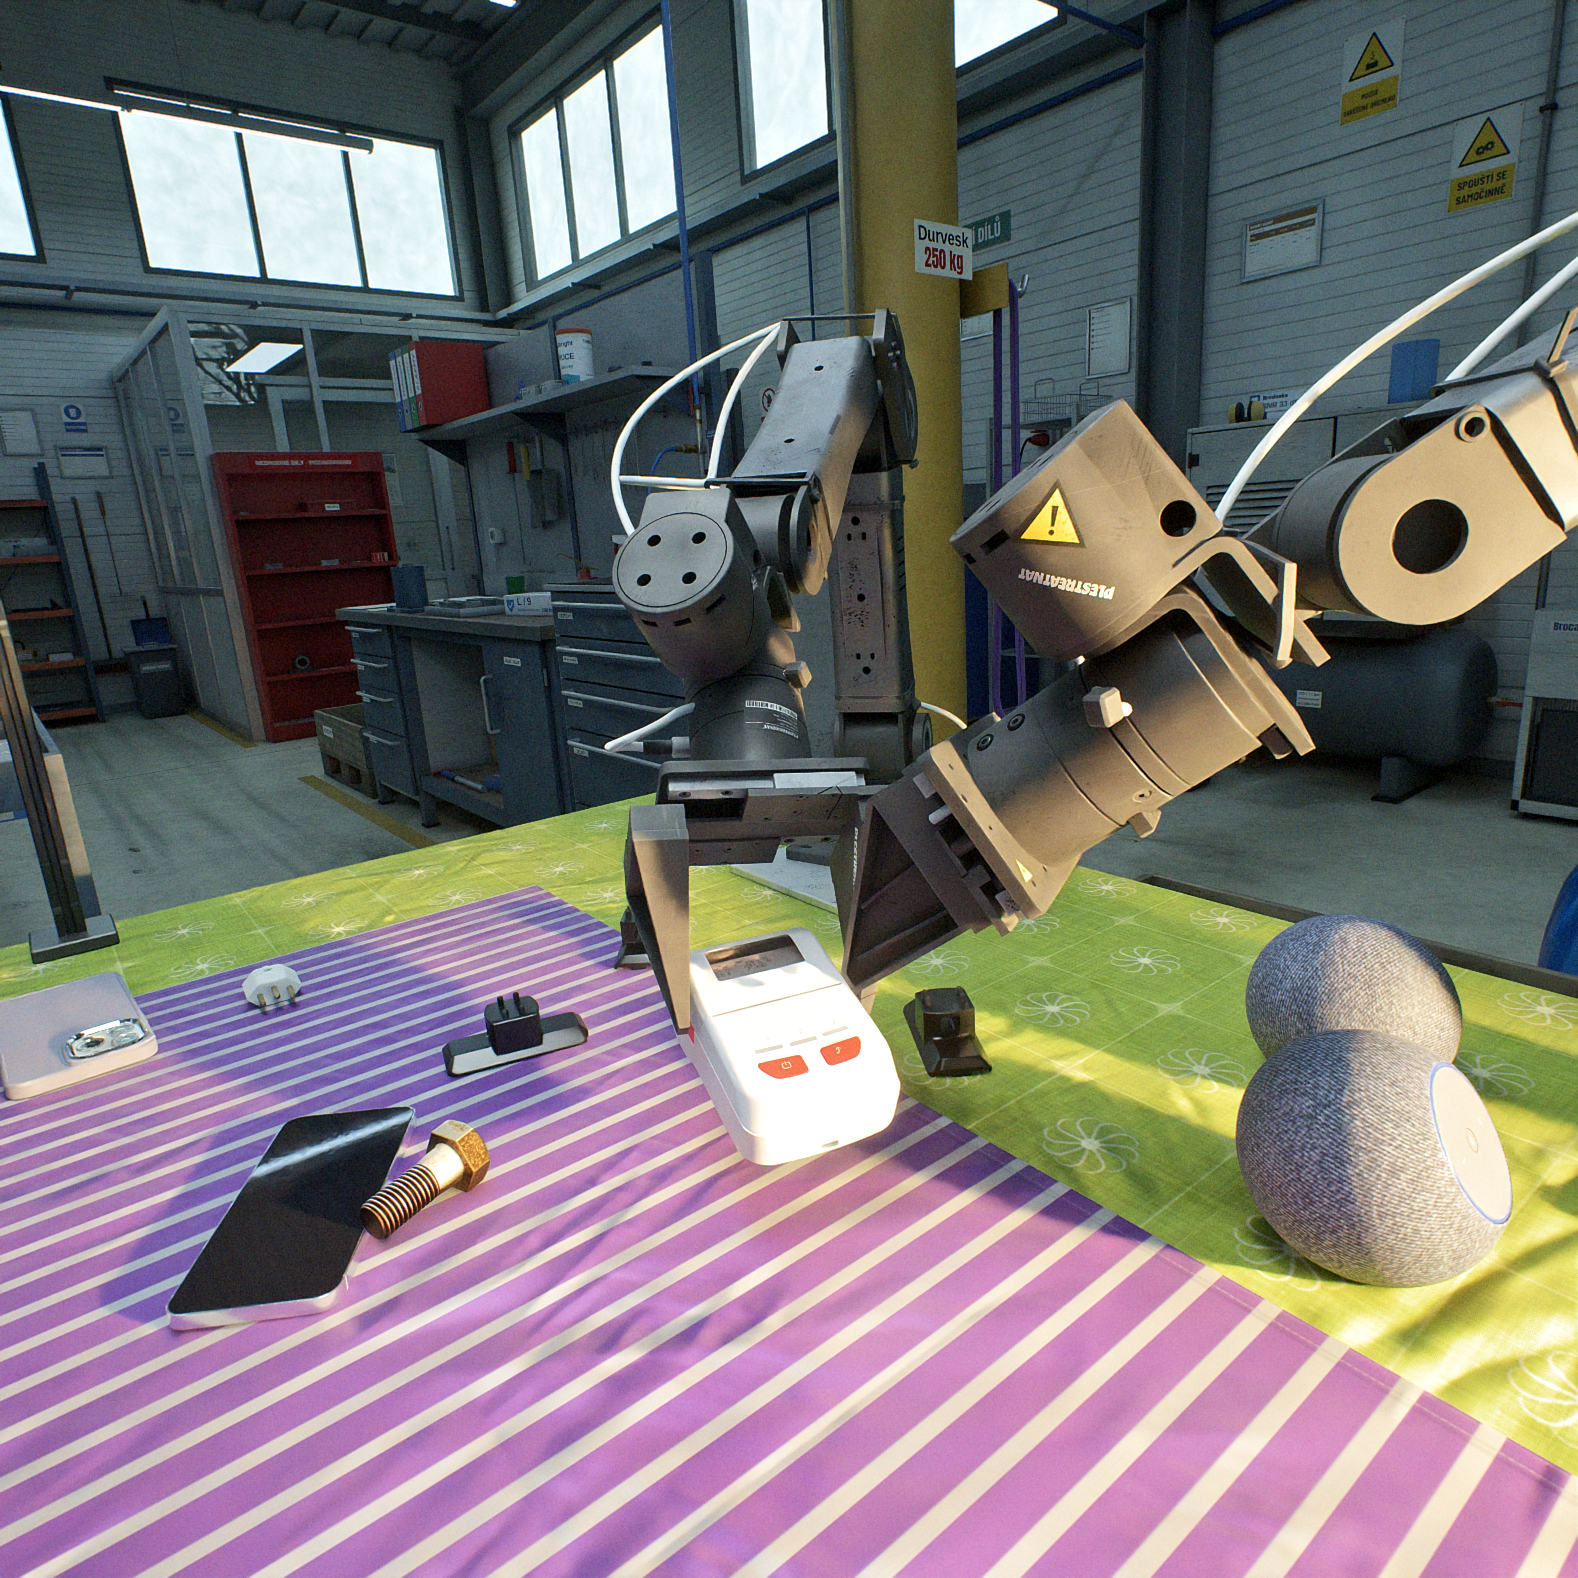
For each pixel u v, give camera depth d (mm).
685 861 451
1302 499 368
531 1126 550
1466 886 2863
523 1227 469
